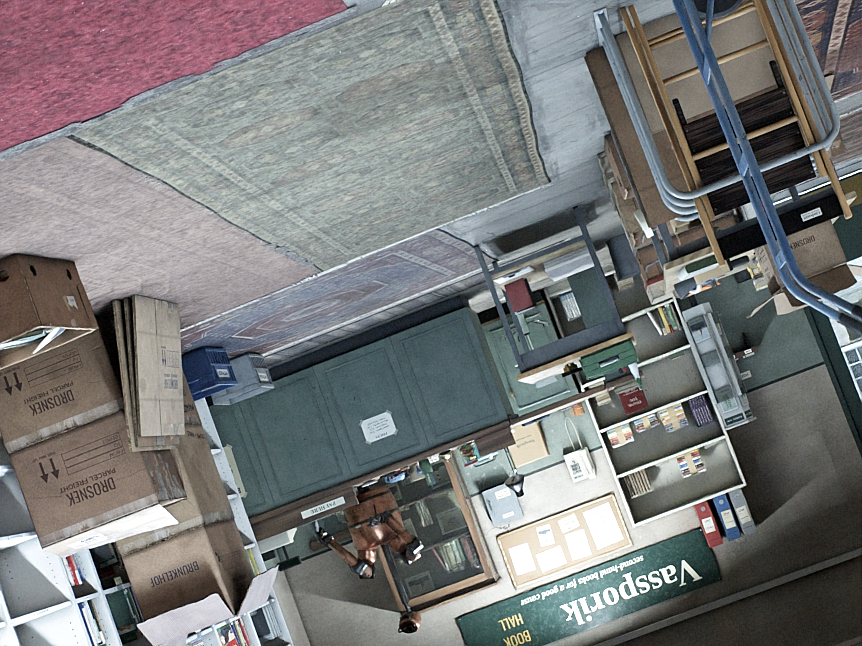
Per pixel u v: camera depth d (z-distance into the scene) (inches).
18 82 167.88
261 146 230.11
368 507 522.43
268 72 196.69
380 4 187.54
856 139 477.56
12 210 214.65
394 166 276.35
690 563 566.35
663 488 568.47
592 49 247.36
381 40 201.11
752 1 227.27
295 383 494.88
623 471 570.12
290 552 581.67
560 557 571.26
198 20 169.66
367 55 205.27
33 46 159.46
